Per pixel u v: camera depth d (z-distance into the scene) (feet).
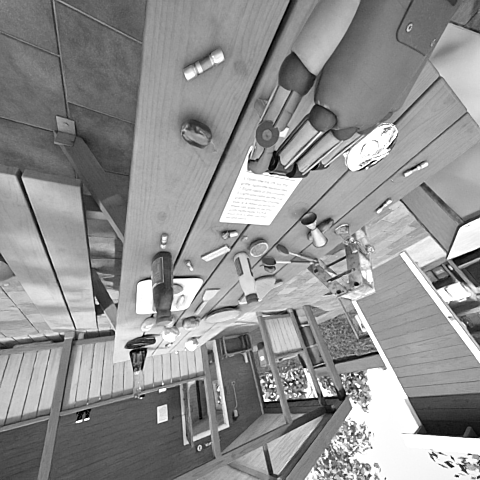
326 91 0.378
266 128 0.452
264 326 14.386
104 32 2.324
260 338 27.478
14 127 2.835
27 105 2.679
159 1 0.706
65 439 12.622
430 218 2.796
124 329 3.509
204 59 0.835
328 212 2.023
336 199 1.878
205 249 2.051
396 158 1.620
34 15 2.117
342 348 26.484
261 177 1.447
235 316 4.241
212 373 27.981
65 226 2.628
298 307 16.930
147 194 1.348
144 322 3.312
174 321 3.805
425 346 10.121
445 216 2.326
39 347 8.815
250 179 1.438
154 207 1.453
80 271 3.487
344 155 1.248
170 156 1.172
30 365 8.425
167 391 16.205
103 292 5.663
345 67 0.348
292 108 0.429
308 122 0.430
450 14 0.331
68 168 3.457
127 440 13.774
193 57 0.846
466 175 2.139
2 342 8.719
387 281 11.737
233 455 9.715
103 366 10.028
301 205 1.831
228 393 17.934
